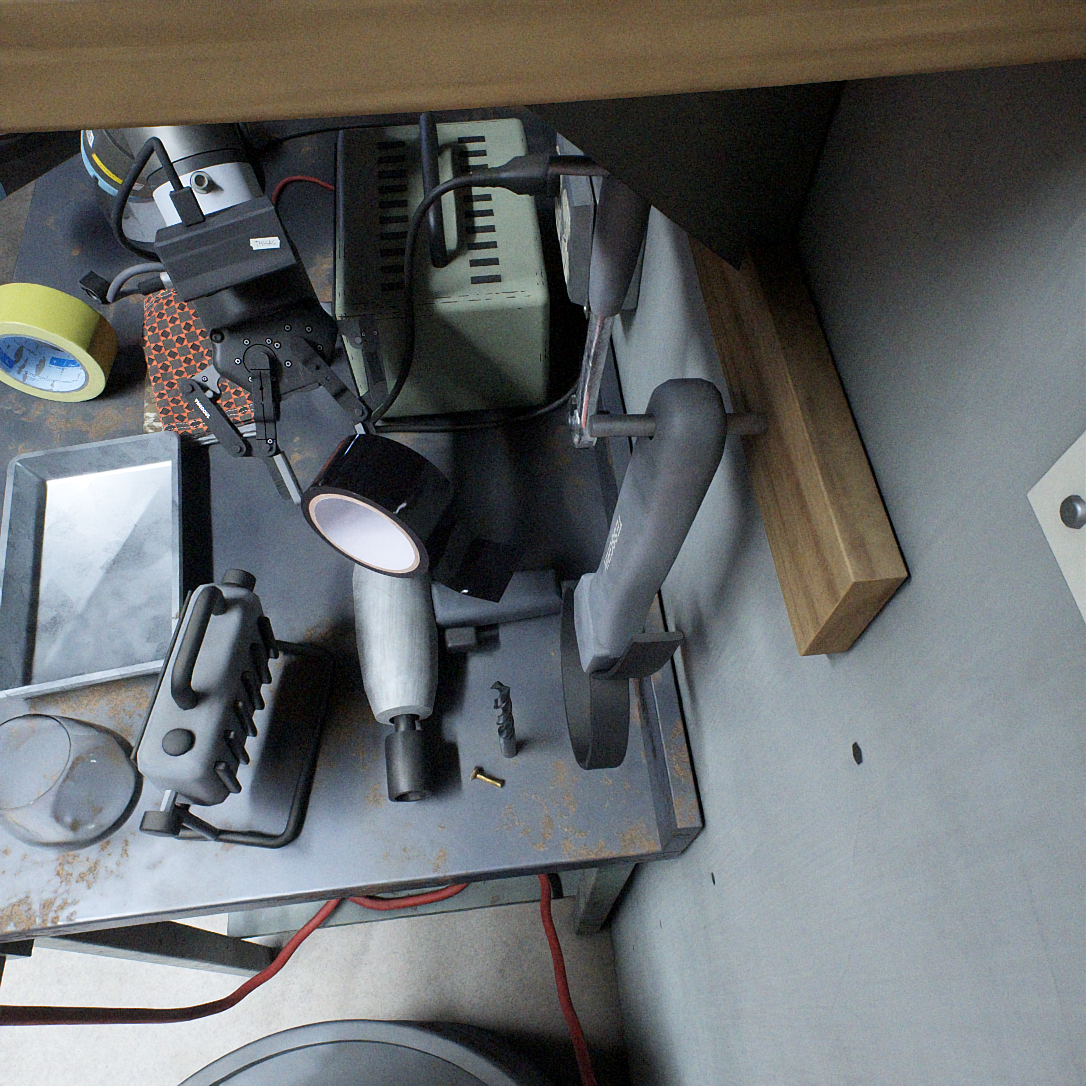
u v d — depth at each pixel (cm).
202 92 12.4
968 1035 24.9
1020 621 20.2
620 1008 138.8
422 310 71.1
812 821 36.2
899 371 24.9
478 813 66.5
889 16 12.5
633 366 69.1
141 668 68.6
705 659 53.2
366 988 140.8
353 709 70.5
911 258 23.7
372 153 79.9
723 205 30.1
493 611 70.9
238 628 57.0
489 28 12.0
